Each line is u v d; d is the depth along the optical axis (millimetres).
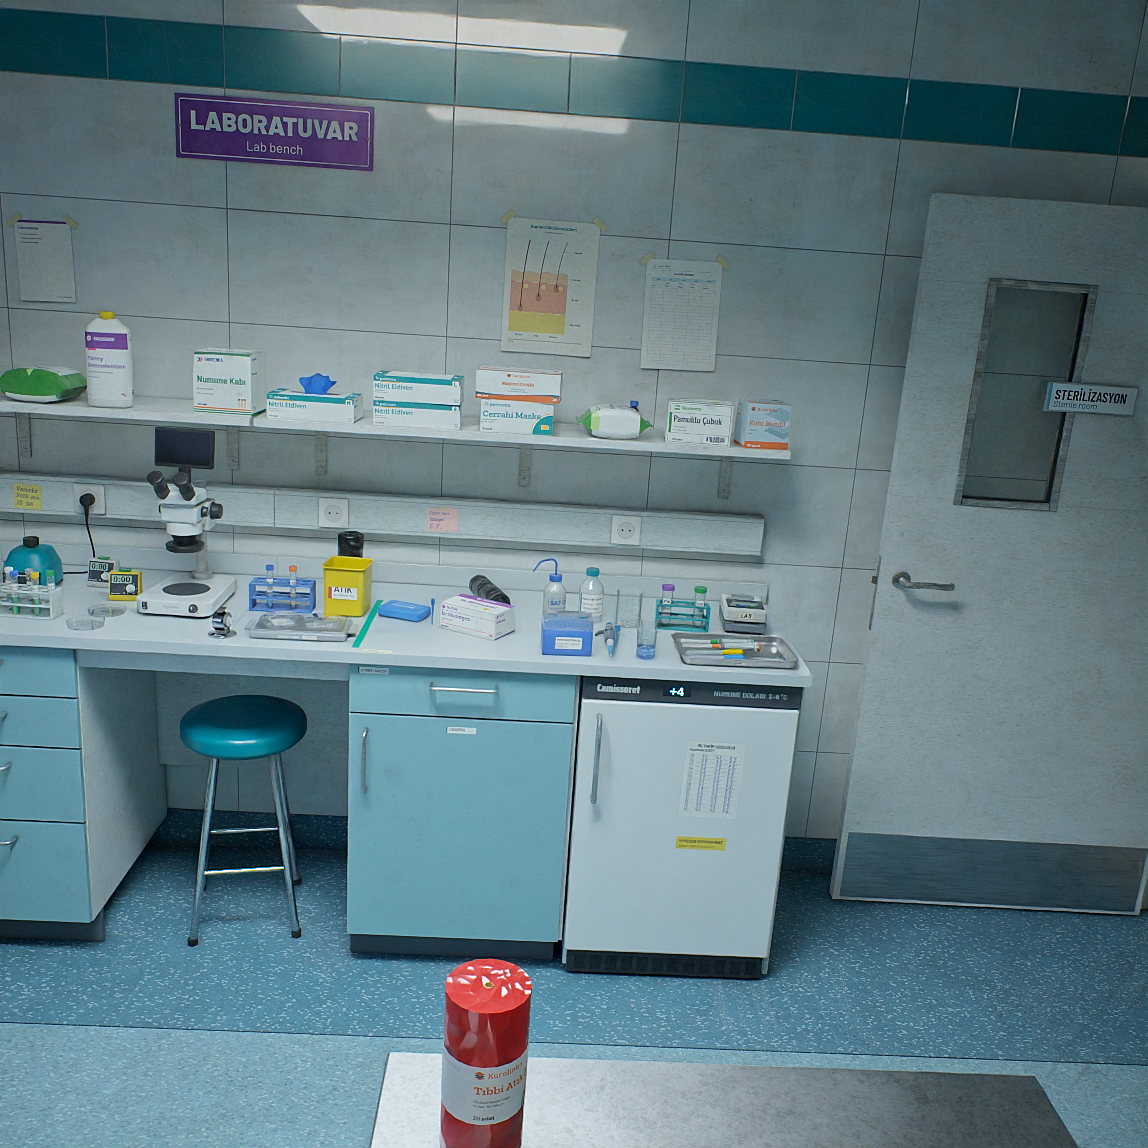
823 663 3335
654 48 2854
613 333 3049
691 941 2891
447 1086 1134
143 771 3168
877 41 2864
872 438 3150
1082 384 2939
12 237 2937
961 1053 2727
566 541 3158
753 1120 1244
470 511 3126
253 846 3445
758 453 2870
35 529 3155
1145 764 3251
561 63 2857
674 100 2889
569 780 2781
